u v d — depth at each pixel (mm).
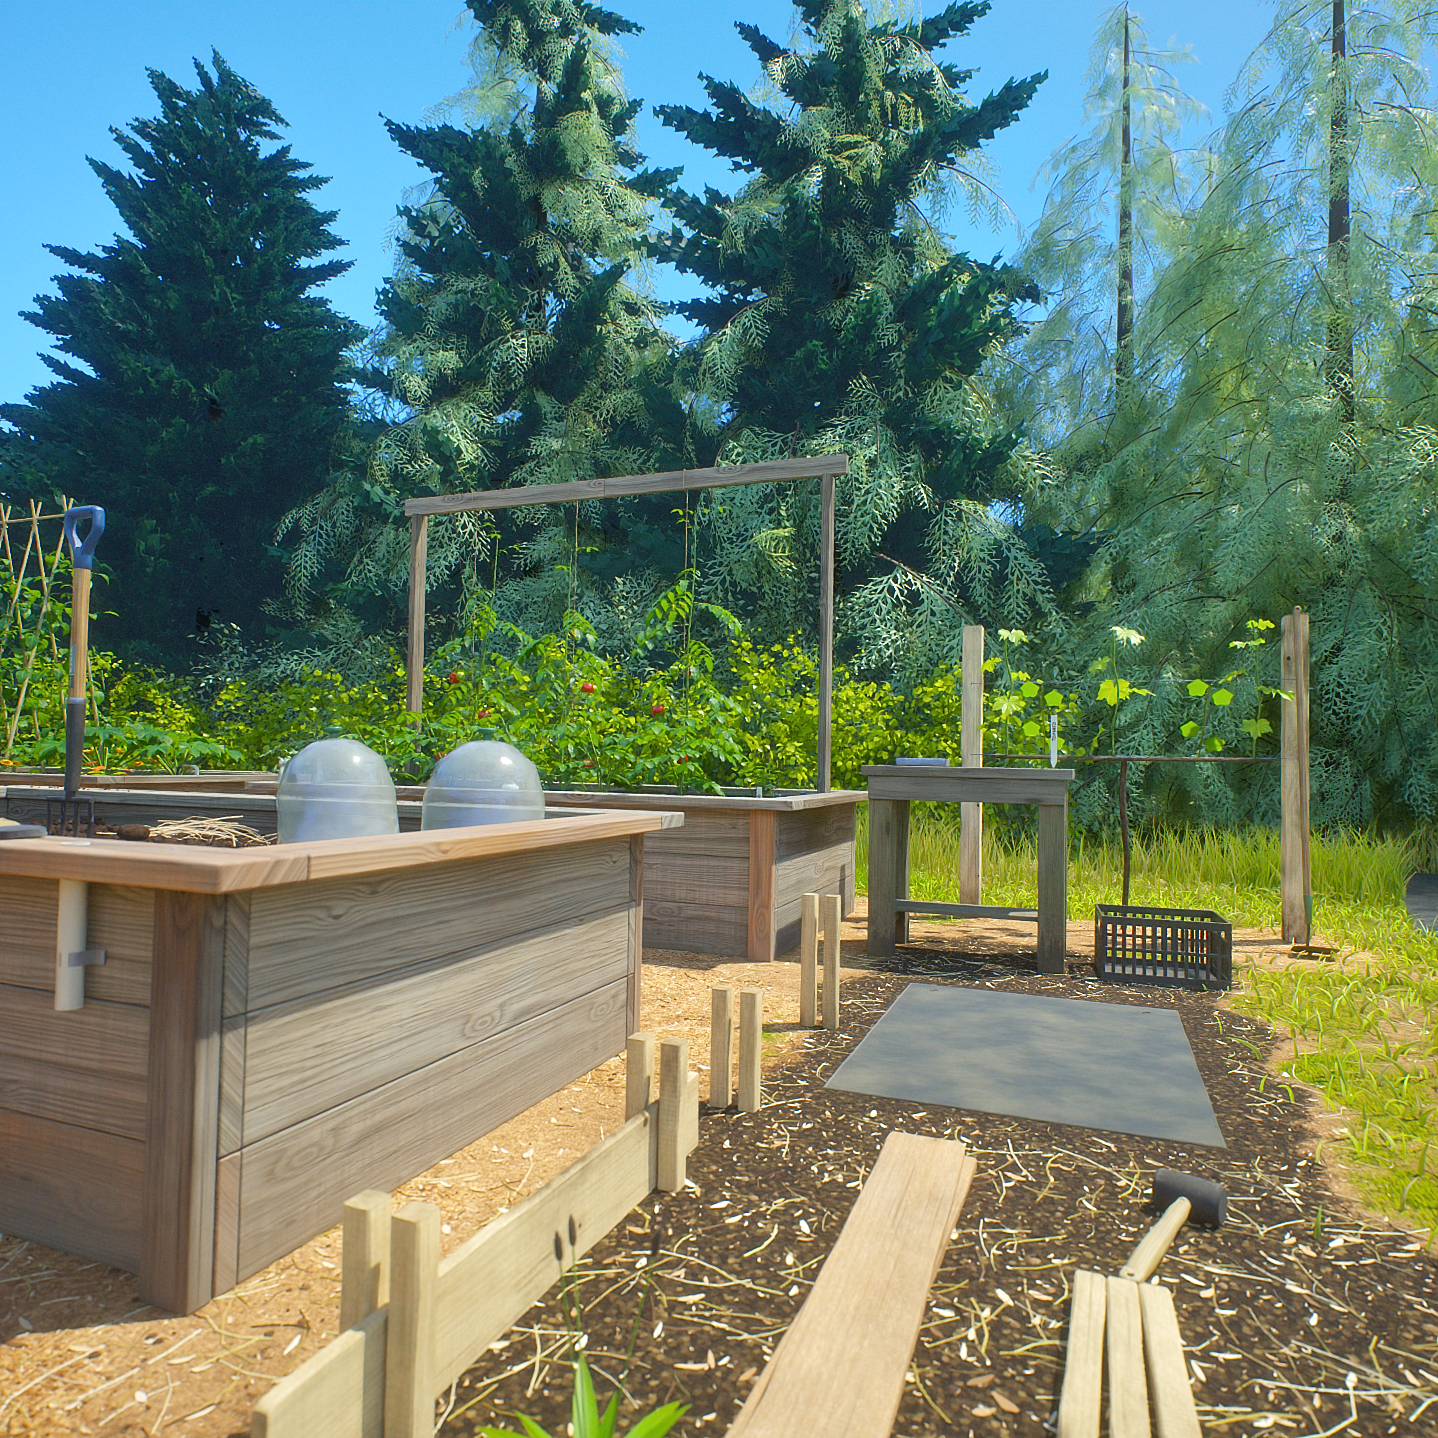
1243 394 11269
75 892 1316
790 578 9299
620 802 3571
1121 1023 2658
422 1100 1620
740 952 3466
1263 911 4568
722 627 11496
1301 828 3822
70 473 12804
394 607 11540
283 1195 1341
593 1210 1389
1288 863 3980
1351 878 5390
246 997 1283
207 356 14746
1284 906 3992
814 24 12117
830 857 4161
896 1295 1213
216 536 13254
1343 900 4980
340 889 1440
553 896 2013
